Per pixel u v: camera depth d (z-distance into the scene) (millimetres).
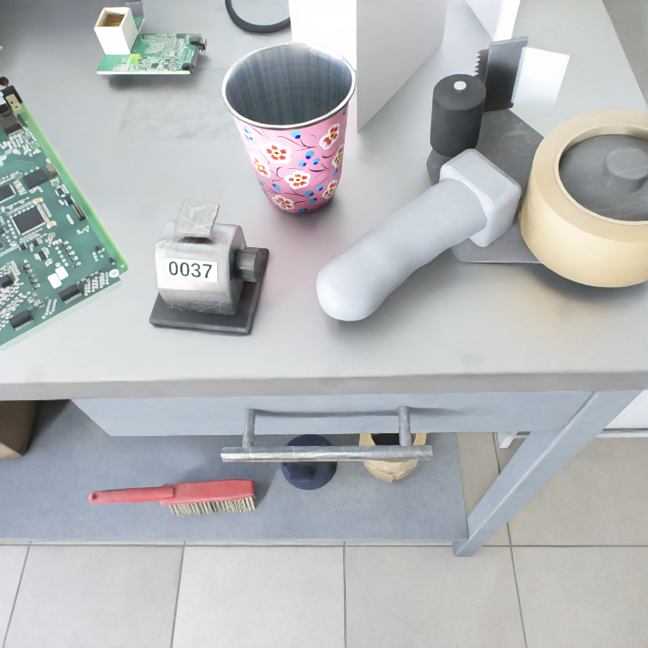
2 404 1019
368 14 389
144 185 447
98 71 507
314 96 399
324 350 360
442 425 501
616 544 1117
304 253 401
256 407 471
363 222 412
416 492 998
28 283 404
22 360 371
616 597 1069
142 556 1166
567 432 512
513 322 361
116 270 405
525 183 409
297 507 999
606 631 1042
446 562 1121
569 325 357
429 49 500
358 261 342
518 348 351
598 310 361
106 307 389
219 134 472
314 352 360
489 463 1215
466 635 1054
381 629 1069
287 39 533
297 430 516
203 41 541
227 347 366
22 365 370
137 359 366
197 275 348
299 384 360
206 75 514
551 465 597
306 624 1082
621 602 1064
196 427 513
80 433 1099
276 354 361
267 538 976
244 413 483
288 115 414
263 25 536
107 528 1003
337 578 1120
